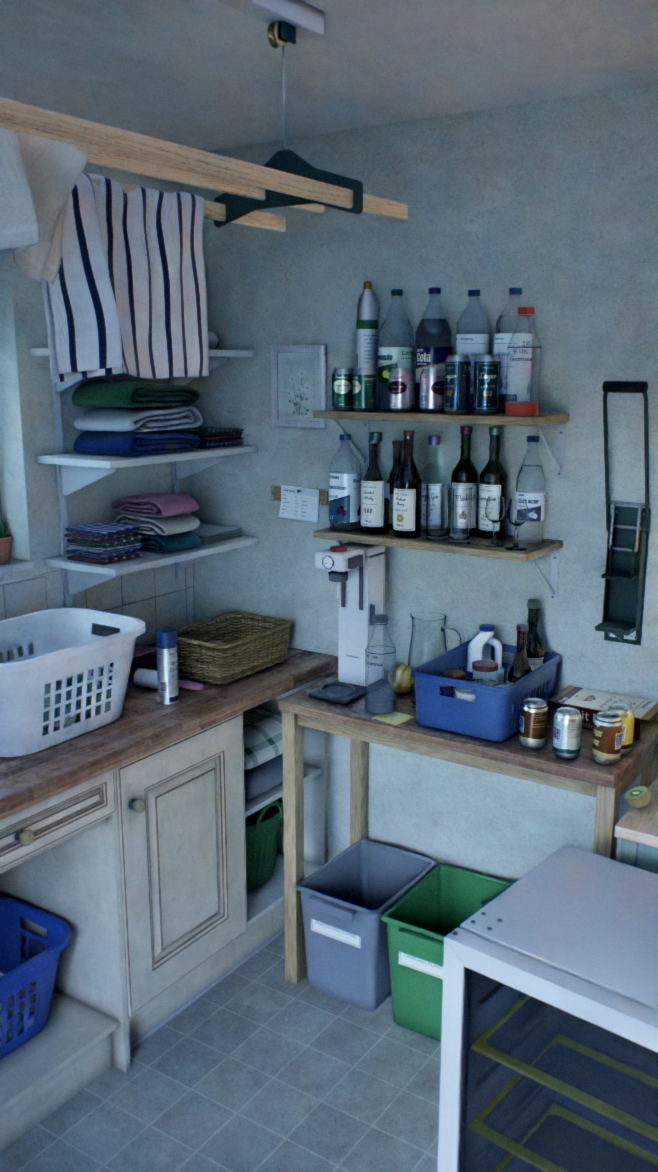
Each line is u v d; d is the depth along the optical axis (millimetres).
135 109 2626
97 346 1706
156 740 2530
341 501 2839
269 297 3110
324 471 3115
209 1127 2452
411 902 2895
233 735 2840
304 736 3331
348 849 3143
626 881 1923
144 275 1806
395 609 3062
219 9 1887
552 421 2548
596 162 2487
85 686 2493
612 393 2571
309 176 1859
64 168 1389
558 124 2522
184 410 3012
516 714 2543
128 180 3033
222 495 3365
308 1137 2420
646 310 2486
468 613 2923
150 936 2649
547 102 2527
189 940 2797
